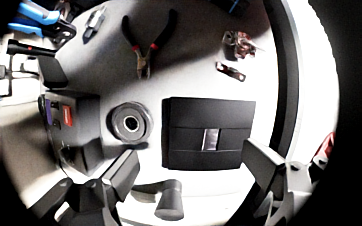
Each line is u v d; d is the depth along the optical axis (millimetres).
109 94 167
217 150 141
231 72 135
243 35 111
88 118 142
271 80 125
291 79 124
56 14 89
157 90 155
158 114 159
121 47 154
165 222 167
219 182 160
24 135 147
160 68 150
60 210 172
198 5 128
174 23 133
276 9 107
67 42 170
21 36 110
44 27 98
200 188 167
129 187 57
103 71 164
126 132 147
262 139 139
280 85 767
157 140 165
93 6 151
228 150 139
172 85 151
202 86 145
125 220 173
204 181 164
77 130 123
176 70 147
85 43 163
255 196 191
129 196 171
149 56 142
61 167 200
